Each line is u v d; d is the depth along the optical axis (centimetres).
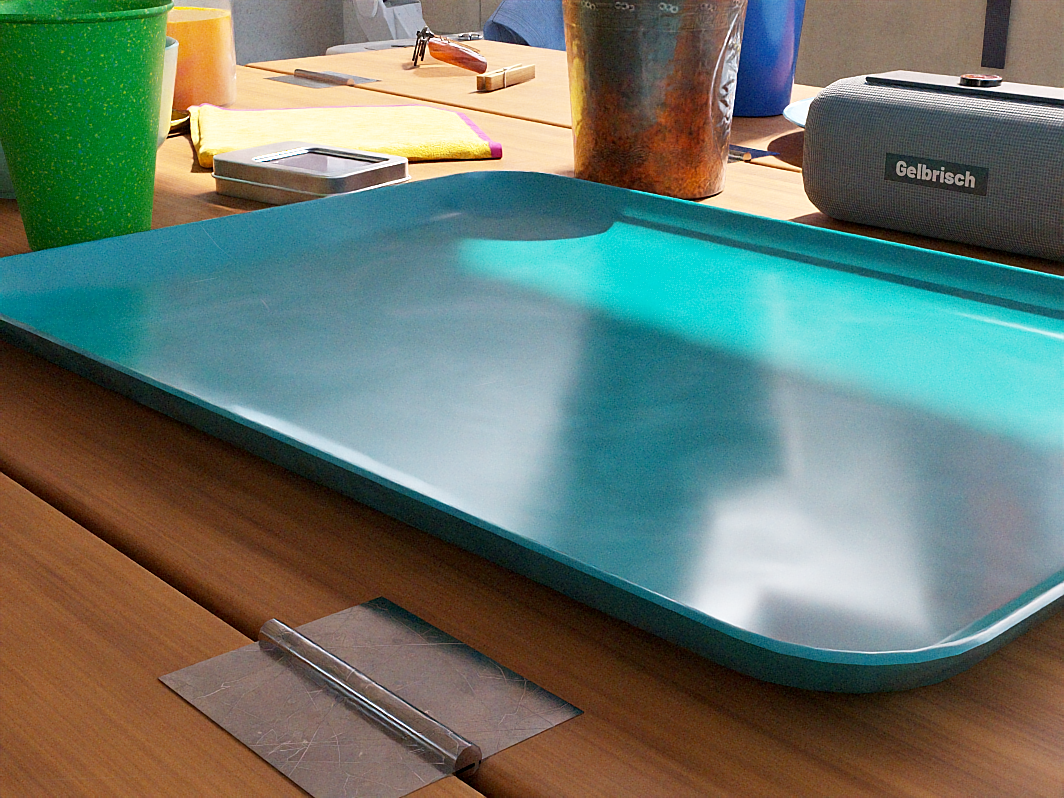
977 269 59.5
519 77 115.8
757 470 44.2
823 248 64.1
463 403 49.4
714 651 33.1
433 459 44.9
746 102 101.7
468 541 38.2
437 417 48.2
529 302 60.1
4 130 64.8
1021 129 65.6
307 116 96.4
